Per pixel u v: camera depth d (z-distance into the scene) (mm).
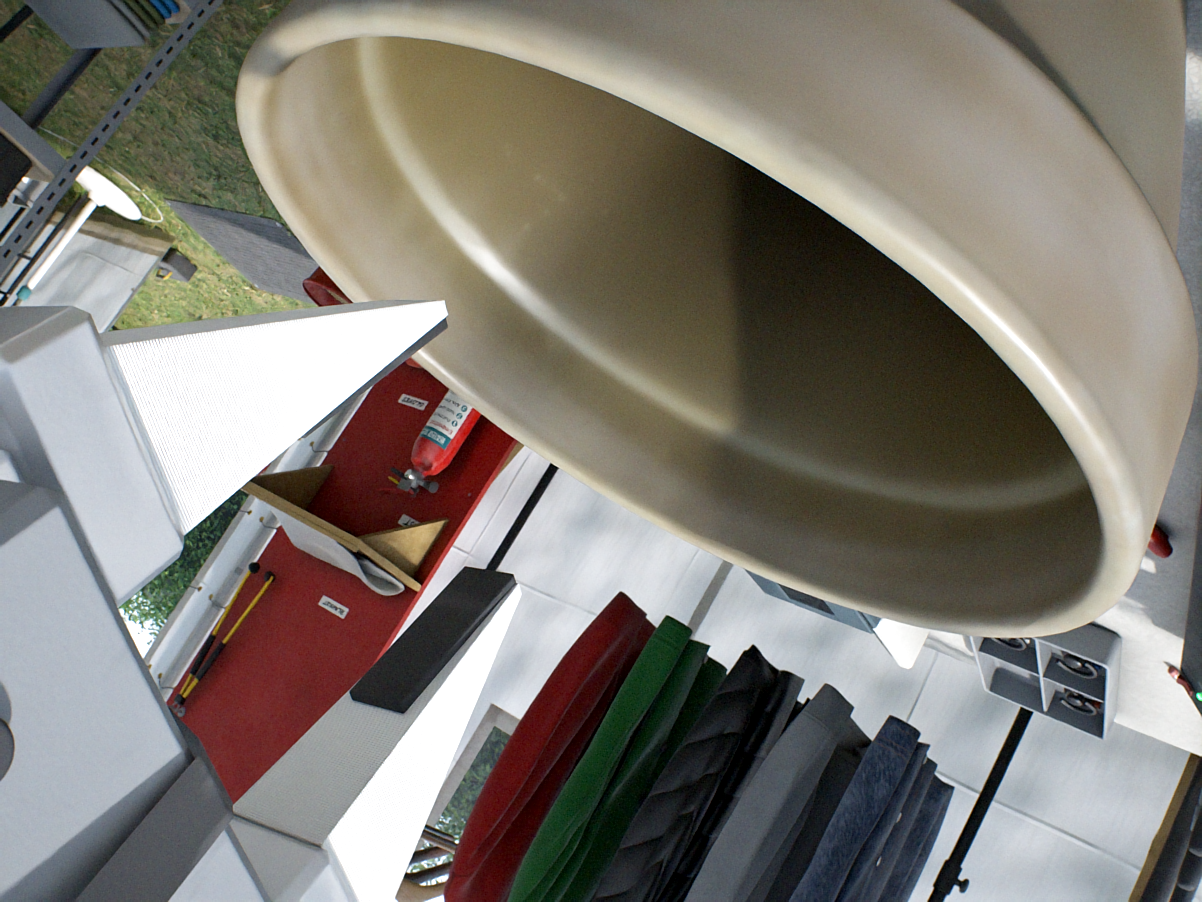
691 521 379
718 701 1799
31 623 76
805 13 160
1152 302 183
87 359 93
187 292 5498
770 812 1665
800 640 2358
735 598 2482
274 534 3007
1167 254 186
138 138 3612
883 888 1766
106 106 3485
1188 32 330
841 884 1562
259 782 143
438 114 324
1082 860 1881
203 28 2540
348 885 136
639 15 160
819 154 154
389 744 145
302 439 3464
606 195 378
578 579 2706
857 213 156
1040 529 286
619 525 2731
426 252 353
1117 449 178
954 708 2131
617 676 2072
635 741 1900
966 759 2070
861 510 354
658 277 388
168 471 106
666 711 1922
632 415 390
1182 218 406
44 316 92
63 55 3255
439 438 2722
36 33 3190
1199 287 434
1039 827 1944
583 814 1806
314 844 131
